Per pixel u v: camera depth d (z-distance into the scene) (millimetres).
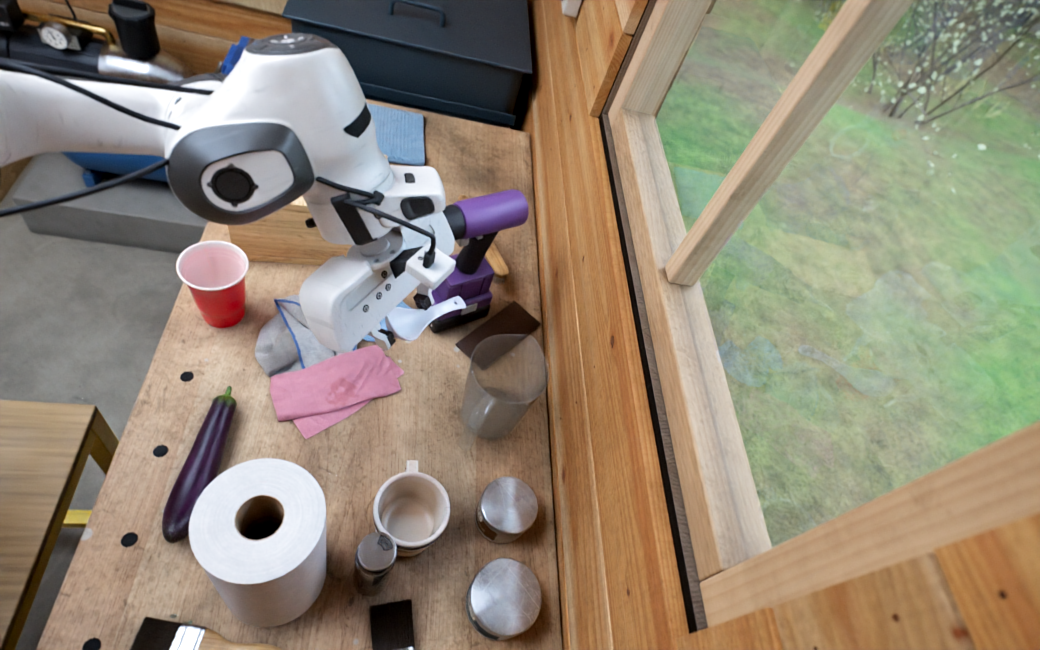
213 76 557
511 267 1184
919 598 316
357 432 902
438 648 761
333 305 565
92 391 1693
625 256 823
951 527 331
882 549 372
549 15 1440
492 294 1131
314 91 478
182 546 754
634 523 649
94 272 1911
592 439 803
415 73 1395
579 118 1068
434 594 797
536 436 977
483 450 938
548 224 1192
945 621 300
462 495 887
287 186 498
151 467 798
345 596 768
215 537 563
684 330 693
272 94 471
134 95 528
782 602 452
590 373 844
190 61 1894
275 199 498
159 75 1659
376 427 914
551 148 1250
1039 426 294
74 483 966
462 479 901
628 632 630
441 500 796
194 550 552
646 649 588
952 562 299
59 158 1939
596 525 753
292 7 1290
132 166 1811
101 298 1865
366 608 767
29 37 1591
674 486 622
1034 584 262
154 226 1925
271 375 914
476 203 873
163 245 1996
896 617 327
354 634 746
